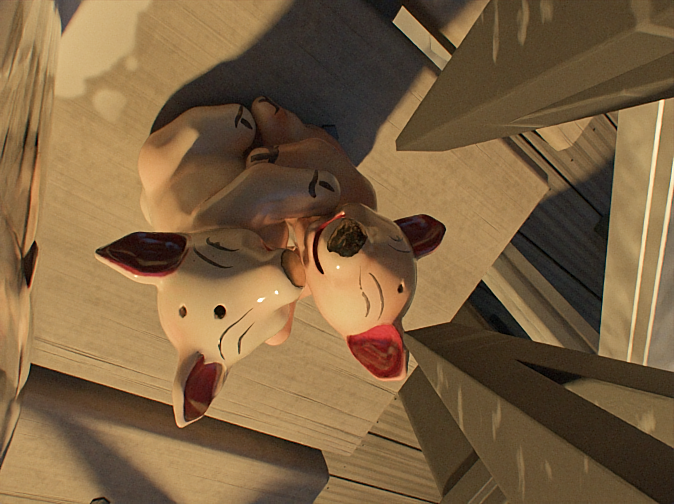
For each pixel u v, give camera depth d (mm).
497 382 74
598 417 65
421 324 231
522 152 212
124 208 163
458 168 200
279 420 227
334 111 173
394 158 188
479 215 214
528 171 213
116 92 148
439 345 88
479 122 78
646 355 460
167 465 216
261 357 208
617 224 440
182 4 144
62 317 172
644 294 434
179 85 153
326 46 162
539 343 89
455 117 75
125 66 145
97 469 204
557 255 1416
